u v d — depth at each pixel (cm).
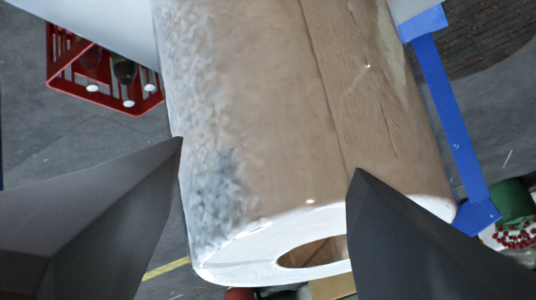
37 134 193.9
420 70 206.5
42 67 161.4
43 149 203.9
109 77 156.6
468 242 10.3
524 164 329.8
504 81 228.0
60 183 9.0
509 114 259.4
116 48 51.3
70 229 7.4
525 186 348.7
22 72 161.4
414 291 10.4
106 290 9.5
